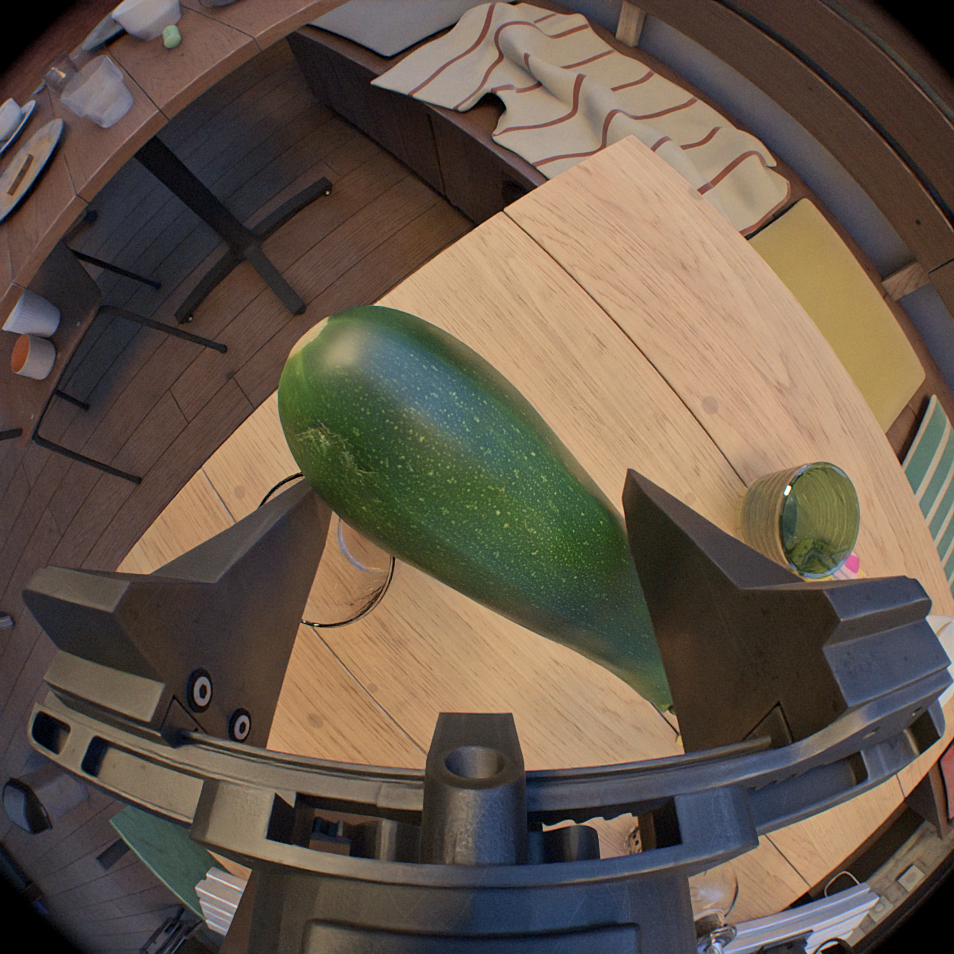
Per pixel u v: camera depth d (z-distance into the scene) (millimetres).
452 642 283
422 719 282
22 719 1102
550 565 108
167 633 60
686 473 280
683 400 282
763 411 278
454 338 100
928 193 348
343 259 1081
